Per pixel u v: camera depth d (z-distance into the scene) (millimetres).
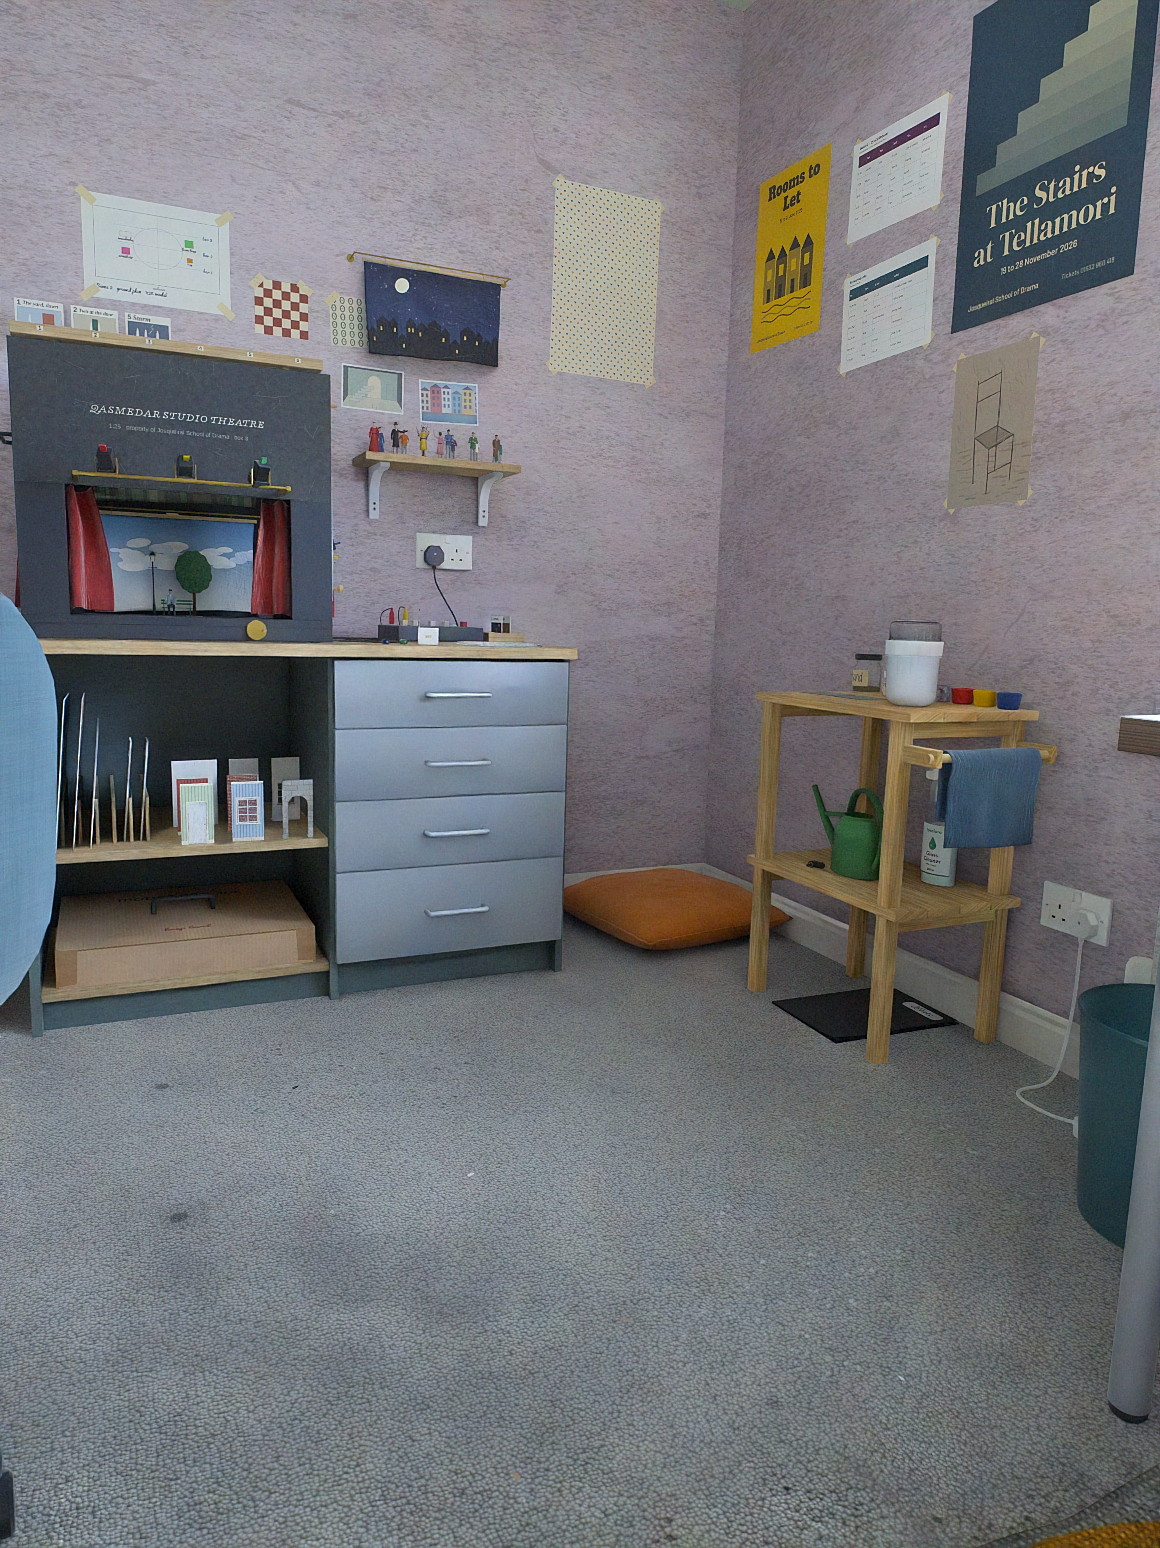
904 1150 1630
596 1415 1071
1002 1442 1051
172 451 1956
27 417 1851
